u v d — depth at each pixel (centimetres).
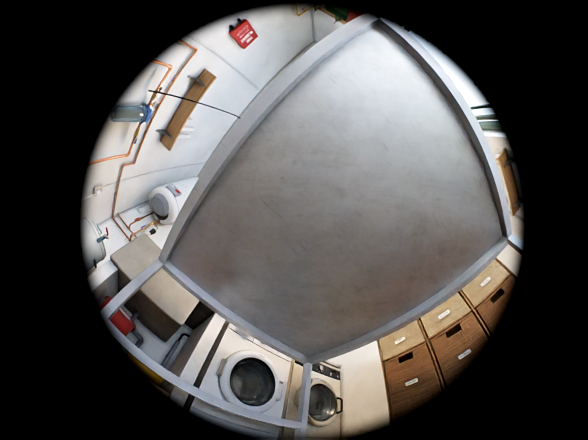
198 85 103.5
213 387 67.0
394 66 41.6
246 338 108.2
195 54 77.5
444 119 46.1
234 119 210.5
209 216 71.0
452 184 54.9
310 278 78.3
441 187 56.1
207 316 113.4
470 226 60.2
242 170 61.9
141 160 118.6
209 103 142.7
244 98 185.2
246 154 59.4
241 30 81.1
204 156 224.0
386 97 46.9
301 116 52.7
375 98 47.6
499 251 57.7
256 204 66.7
